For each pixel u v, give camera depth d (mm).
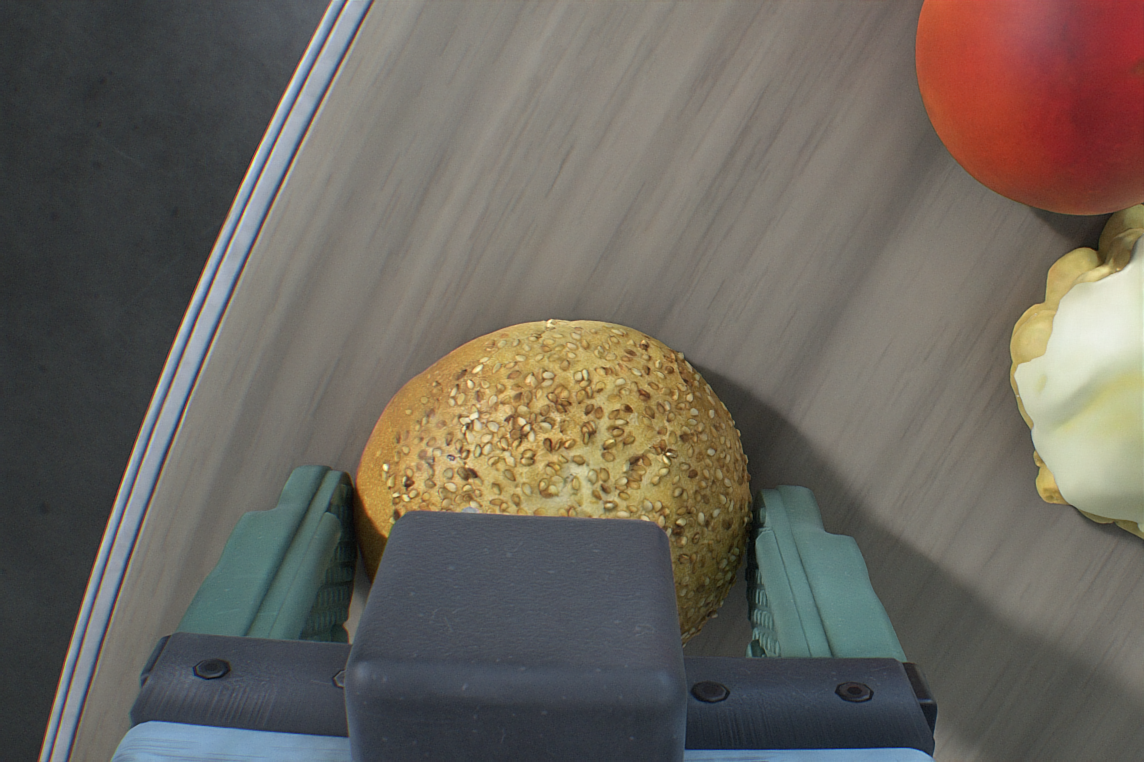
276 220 211
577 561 125
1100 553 267
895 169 233
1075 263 239
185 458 219
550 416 201
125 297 1024
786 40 222
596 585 121
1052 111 189
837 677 150
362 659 102
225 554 176
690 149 224
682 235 228
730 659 151
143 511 221
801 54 223
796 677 149
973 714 272
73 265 1003
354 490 219
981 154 203
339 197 212
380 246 217
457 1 207
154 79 976
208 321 215
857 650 175
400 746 103
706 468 213
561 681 105
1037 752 279
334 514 201
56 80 952
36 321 1007
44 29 936
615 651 110
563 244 224
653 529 135
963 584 262
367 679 101
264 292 214
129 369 1042
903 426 249
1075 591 269
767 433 243
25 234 983
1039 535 263
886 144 232
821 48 224
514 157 218
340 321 219
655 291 230
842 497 250
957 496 256
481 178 217
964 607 264
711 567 218
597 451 202
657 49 218
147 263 1021
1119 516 243
